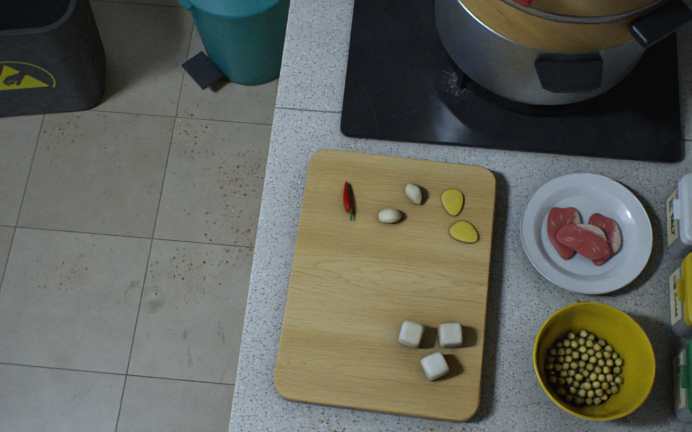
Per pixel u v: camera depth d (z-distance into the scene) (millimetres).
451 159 1068
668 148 1063
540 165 1064
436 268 991
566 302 1001
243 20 1776
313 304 977
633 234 1016
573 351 962
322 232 1008
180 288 1875
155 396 1791
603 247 1007
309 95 1101
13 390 1797
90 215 1938
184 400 1788
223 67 1999
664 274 1013
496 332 988
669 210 1026
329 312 973
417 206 1019
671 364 974
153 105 2039
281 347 959
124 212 1940
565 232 1013
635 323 924
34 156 1992
